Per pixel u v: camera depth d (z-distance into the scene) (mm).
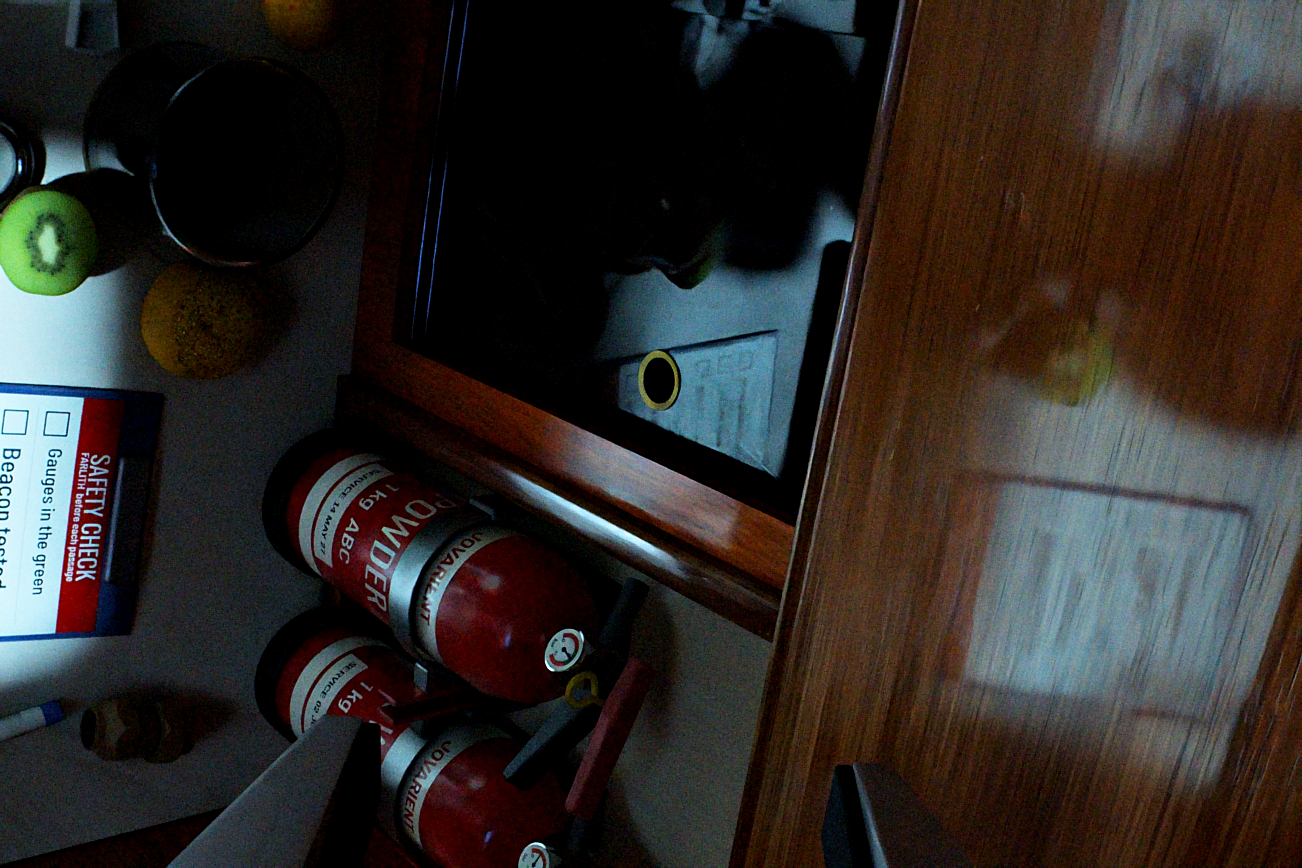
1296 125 200
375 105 803
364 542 760
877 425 357
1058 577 264
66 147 677
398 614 731
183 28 698
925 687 319
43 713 776
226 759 903
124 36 676
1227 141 217
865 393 366
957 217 317
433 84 778
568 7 804
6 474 716
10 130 643
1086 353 259
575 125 877
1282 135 204
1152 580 234
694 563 653
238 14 718
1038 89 281
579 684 687
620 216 819
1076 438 261
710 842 740
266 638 893
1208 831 213
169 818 884
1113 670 244
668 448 786
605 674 683
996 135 299
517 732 838
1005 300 292
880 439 354
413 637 744
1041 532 272
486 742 774
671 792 756
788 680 410
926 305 331
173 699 855
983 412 299
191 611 842
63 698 795
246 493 842
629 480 696
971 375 306
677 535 678
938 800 308
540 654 699
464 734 778
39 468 729
